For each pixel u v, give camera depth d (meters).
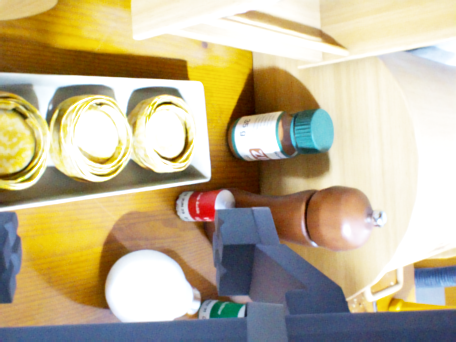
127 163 0.489
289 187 0.600
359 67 0.547
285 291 0.144
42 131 0.396
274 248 0.148
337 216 0.469
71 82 0.430
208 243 0.561
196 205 0.513
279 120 0.546
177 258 0.529
